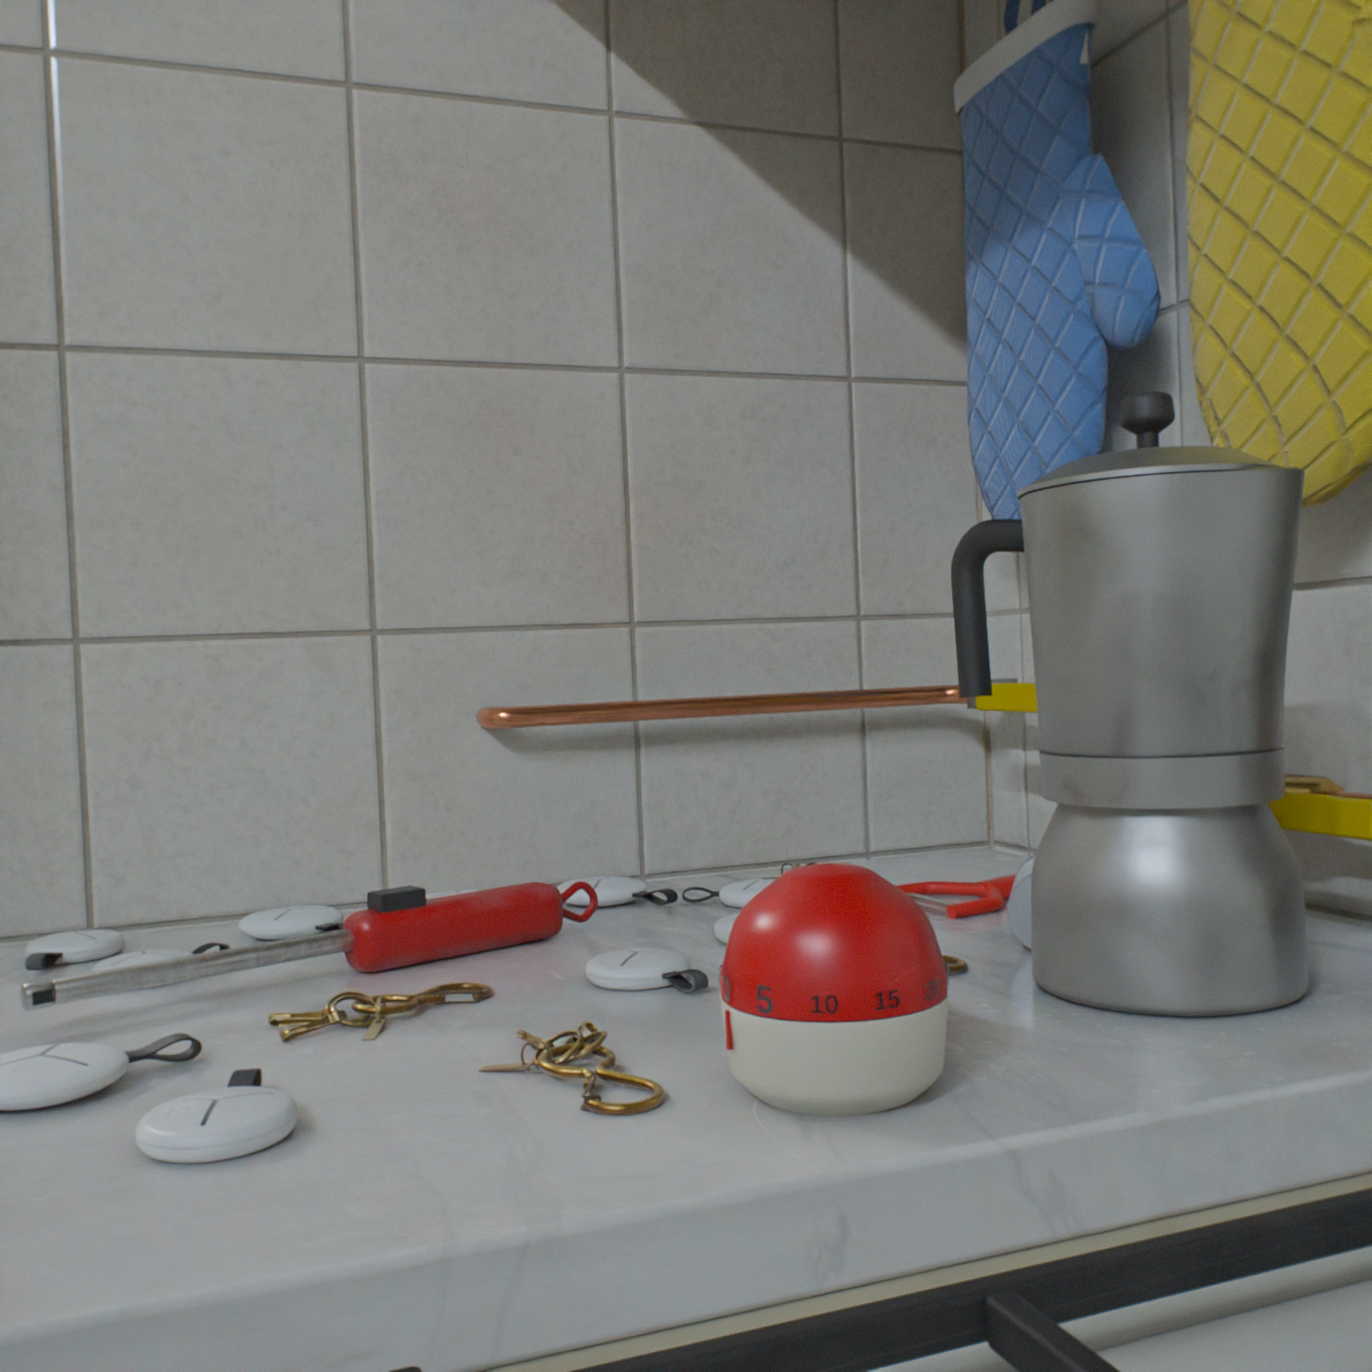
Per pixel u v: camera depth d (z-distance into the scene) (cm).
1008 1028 44.3
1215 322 59.4
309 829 72.3
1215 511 44.2
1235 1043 41.6
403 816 74.0
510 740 76.1
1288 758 63.0
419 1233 29.9
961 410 86.2
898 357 84.6
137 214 69.1
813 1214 32.2
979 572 54.7
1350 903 59.9
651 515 79.0
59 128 67.9
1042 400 71.5
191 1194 32.8
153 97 69.4
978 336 77.3
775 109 81.6
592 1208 30.9
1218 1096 36.8
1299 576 61.8
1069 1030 43.8
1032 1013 46.0
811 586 82.6
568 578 77.2
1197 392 61.1
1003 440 75.1
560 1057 41.5
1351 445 52.9
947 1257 33.5
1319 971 50.2
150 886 69.5
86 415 68.4
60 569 68.0
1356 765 59.3
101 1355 26.8
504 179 75.8
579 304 77.4
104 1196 32.9
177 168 69.8
